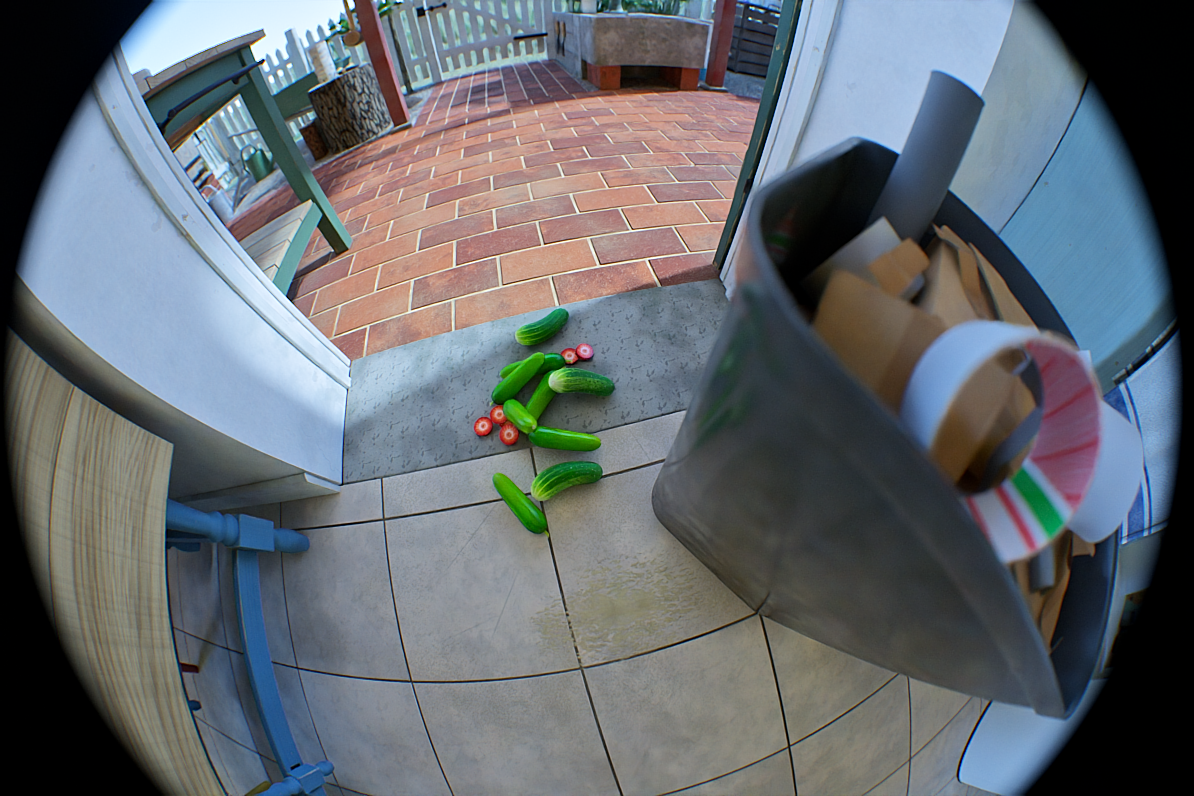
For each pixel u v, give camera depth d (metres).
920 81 0.139
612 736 0.359
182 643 0.293
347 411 0.613
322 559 0.477
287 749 0.186
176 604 0.345
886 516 0.086
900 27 0.111
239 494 0.434
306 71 1.269
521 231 0.834
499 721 0.369
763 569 0.242
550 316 0.652
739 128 1.213
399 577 0.475
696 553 0.443
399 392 0.630
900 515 0.079
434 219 0.889
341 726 0.322
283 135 0.468
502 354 0.662
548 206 0.883
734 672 0.399
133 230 0.110
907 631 0.105
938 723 0.236
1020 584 0.054
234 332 0.323
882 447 0.069
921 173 0.124
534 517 0.491
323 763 0.216
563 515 0.527
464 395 0.624
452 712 0.371
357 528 0.509
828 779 0.253
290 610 0.421
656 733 0.358
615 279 0.746
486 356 0.661
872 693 0.333
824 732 0.314
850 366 0.123
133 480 0.130
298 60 1.141
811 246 0.235
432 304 0.735
